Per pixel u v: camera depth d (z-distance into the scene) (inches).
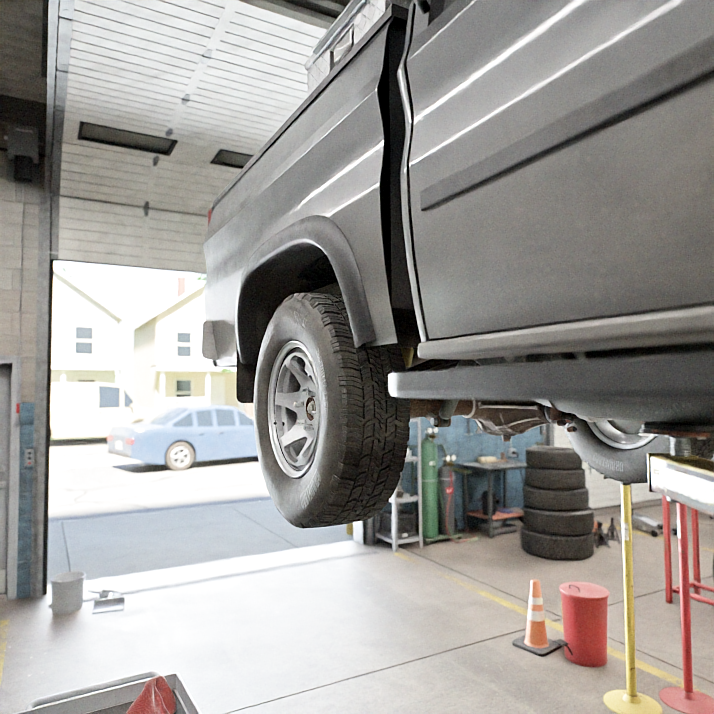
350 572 227.39
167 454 507.41
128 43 138.85
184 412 527.33
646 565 233.72
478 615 183.51
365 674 146.45
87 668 150.25
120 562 242.70
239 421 557.33
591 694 135.84
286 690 138.59
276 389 83.07
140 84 157.50
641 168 31.27
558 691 137.29
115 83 156.94
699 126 28.44
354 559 244.69
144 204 224.47
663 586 209.00
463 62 44.72
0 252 203.45
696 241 29.29
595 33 33.66
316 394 70.99
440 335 48.98
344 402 63.62
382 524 267.53
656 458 48.64
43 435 204.13
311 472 69.41
